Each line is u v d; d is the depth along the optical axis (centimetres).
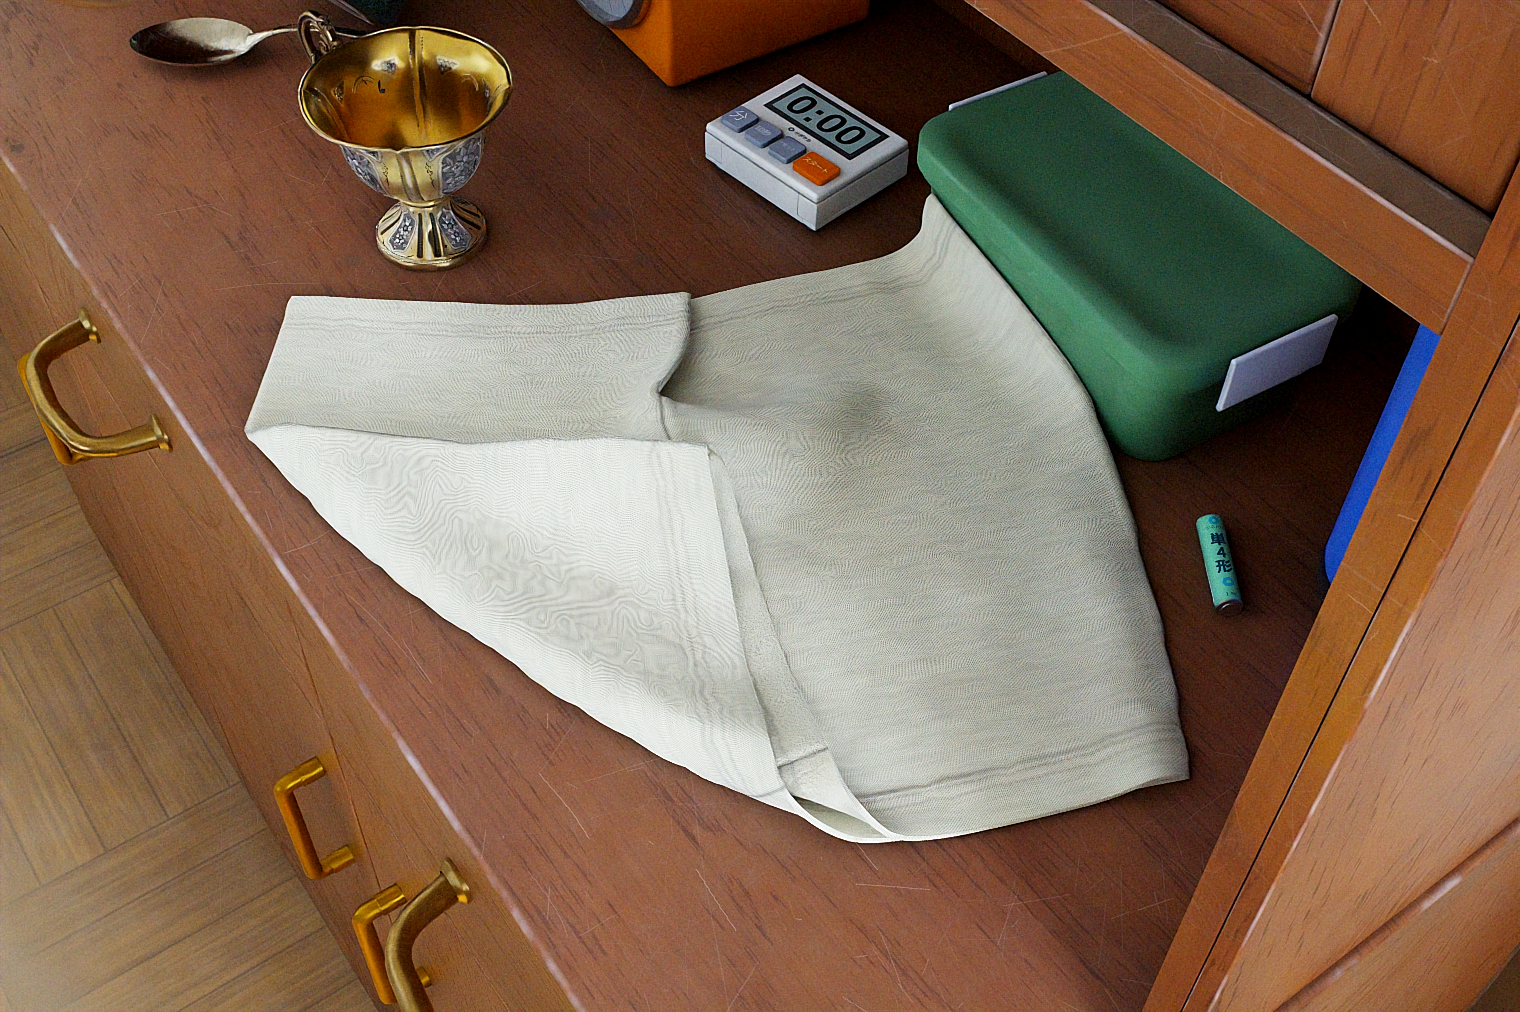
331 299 76.3
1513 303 28.4
